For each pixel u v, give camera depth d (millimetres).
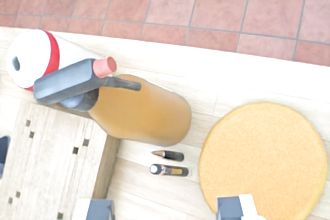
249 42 1424
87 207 170
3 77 744
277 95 485
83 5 1857
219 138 485
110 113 424
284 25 1370
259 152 458
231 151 475
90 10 1828
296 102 472
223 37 1477
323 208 434
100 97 409
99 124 445
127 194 564
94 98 398
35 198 603
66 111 647
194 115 535
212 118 522
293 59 1336
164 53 574
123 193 567
